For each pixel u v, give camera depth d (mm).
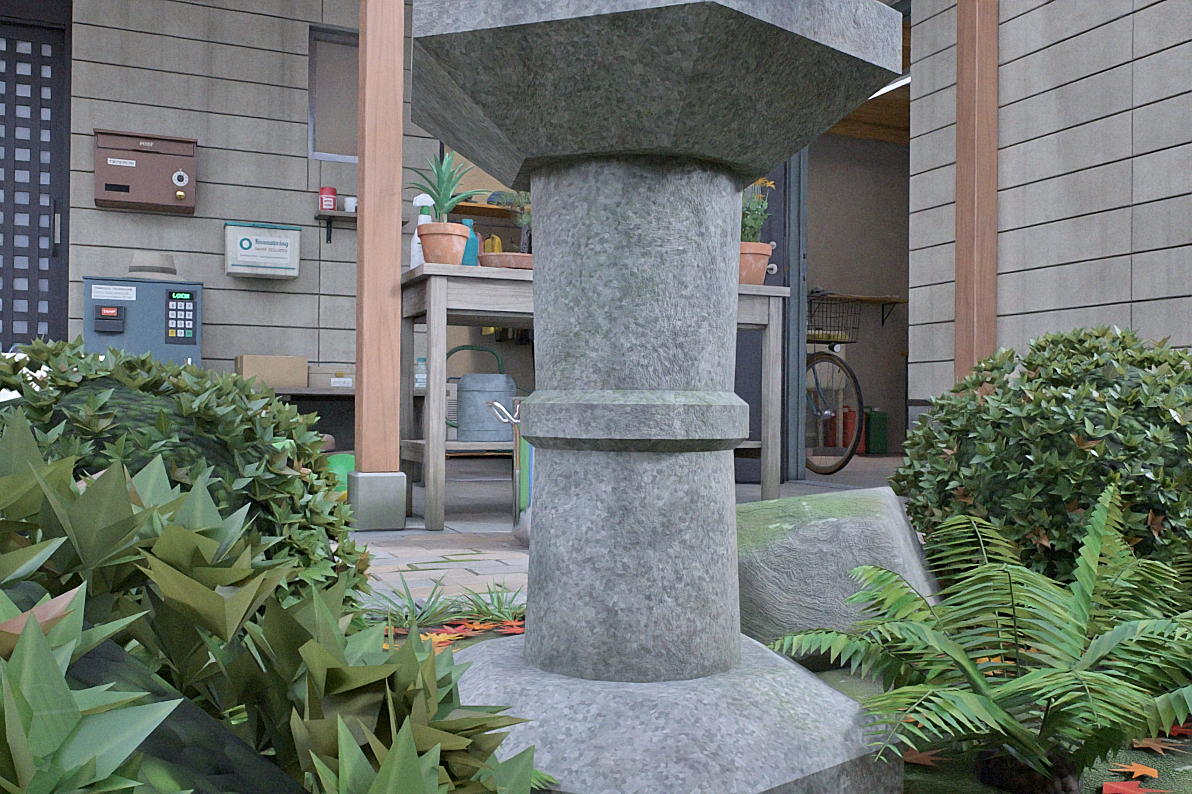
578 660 748
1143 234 3191
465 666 246
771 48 681
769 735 694
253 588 219
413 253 3154
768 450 3289
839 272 8725
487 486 4510
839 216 8726
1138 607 875
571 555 757
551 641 764
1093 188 3362
